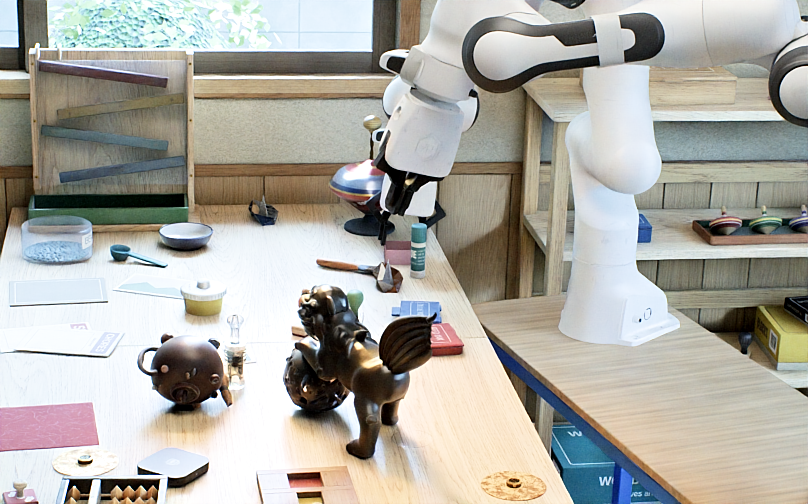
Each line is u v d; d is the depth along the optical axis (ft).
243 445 8.115
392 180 7.950
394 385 7.977
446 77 7.691
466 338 9.522
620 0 9.349
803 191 12.342
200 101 11.500
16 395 8.580
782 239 11.528
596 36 7.221
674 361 9.697
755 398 9.232
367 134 11.743
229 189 11.715
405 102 7.798
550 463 8.040
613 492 11.311
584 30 7.230
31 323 9.520
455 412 8.560
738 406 9.122
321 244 10.999
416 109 7.768
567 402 9.181
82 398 8.572
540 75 7.616
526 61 7.287
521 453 8.133
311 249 10.898
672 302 12.431
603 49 7.208
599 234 9.765
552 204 11.116
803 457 8.544
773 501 8.072
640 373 9.512
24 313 9.662
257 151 11.669
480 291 12.229
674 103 11.137
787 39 7.200
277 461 7.964
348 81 11.570
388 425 8.379
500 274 12.209
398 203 7.986
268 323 9.640
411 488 7.745
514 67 7.296
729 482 8.249
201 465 7.777
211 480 7.755
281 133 11.653
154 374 8.353
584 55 7.249
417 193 10.651
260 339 9.406
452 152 7.932
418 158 7.871
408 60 7.740
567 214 12.023
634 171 9.391
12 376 8.806
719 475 8.318
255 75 11.547
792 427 8.886
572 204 12.116
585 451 12.102
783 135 12.192
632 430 8.785
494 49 7.287
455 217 12.019
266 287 10.200
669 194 12.198
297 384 8.353
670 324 10.174
